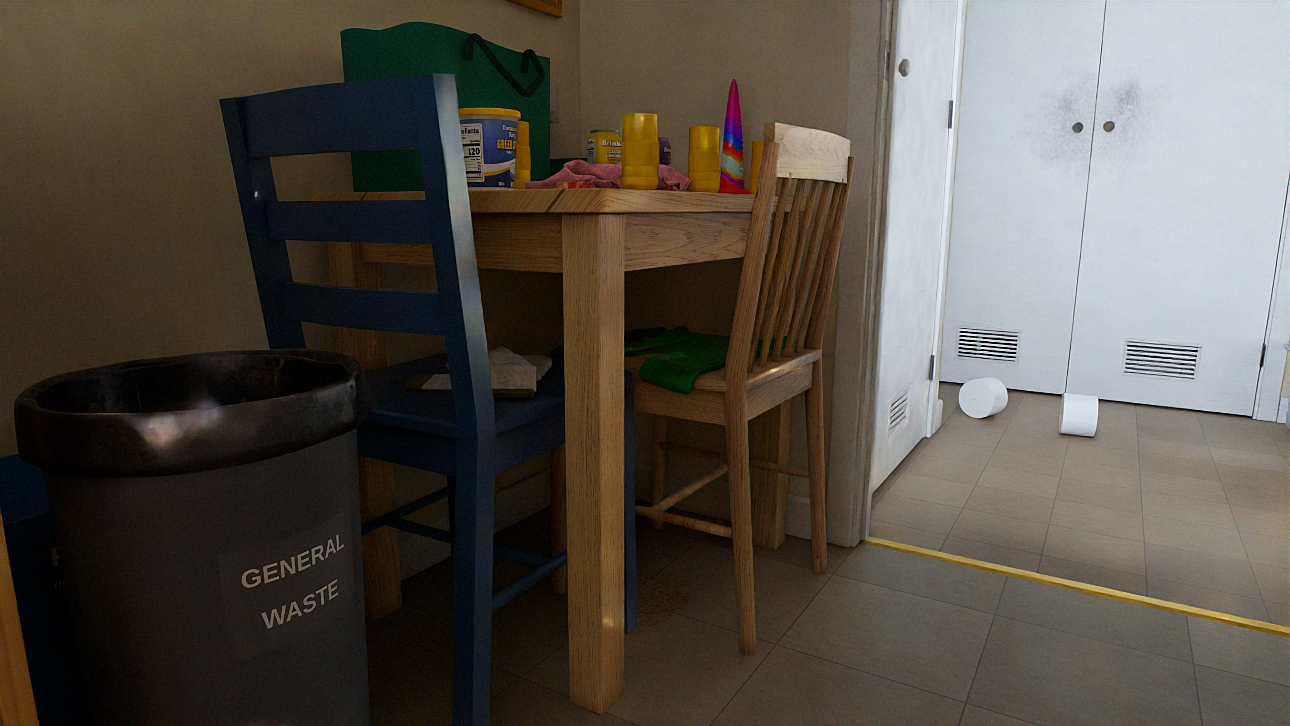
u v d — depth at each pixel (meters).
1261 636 1.298
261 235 1.028
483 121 1.066
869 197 1.512
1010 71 2.917
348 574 0.730
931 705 1.125
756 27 1.591
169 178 1.072
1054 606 1.406
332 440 0.690
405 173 1.140
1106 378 2.912
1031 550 1.641
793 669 1.216
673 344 1.495
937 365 2.439
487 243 1.099
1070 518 1.811
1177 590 1.462
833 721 1.090
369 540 1.327
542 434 1.068
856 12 1.467
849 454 1.619
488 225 1.092
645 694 1.153
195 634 0.626
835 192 1.348
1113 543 1.673
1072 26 2.786
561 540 1.433
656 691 1.160
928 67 1.993
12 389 0.939
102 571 0.611
